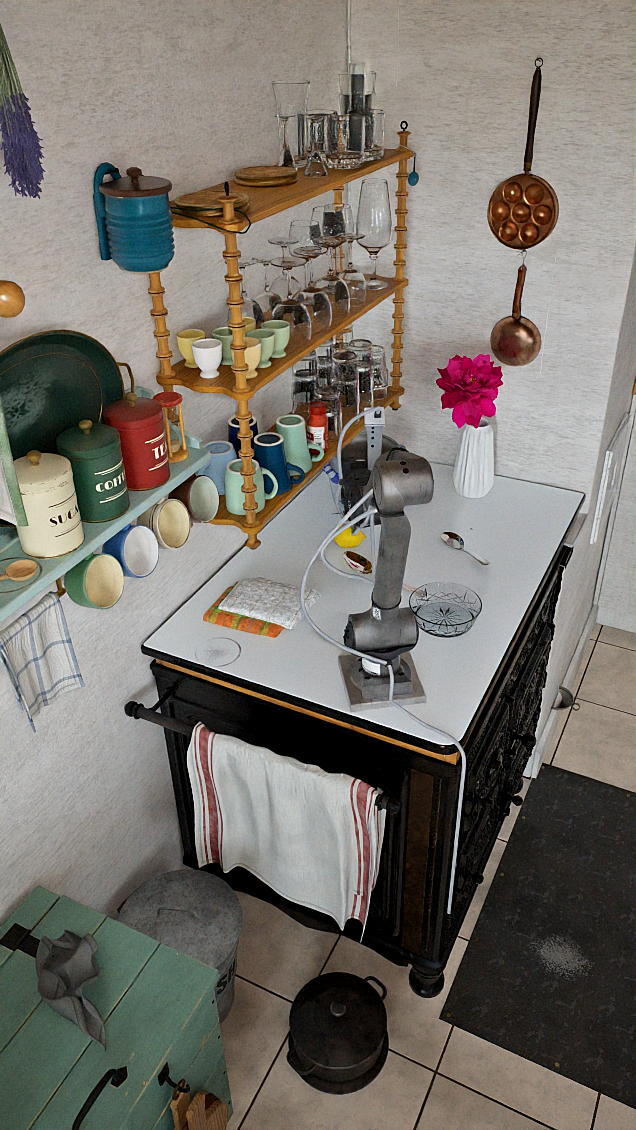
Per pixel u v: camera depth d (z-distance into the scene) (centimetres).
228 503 160.8
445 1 171.1
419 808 156.0
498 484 214.6
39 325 123.3
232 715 166.9
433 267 199.6
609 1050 176.9
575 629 253.5
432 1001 186.2
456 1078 173.1
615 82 165.2
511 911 203.5
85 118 121.6
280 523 200.9
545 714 235.1
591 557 246.0
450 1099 169.9
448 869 162.3
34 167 111.4
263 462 163.8
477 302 199.2
